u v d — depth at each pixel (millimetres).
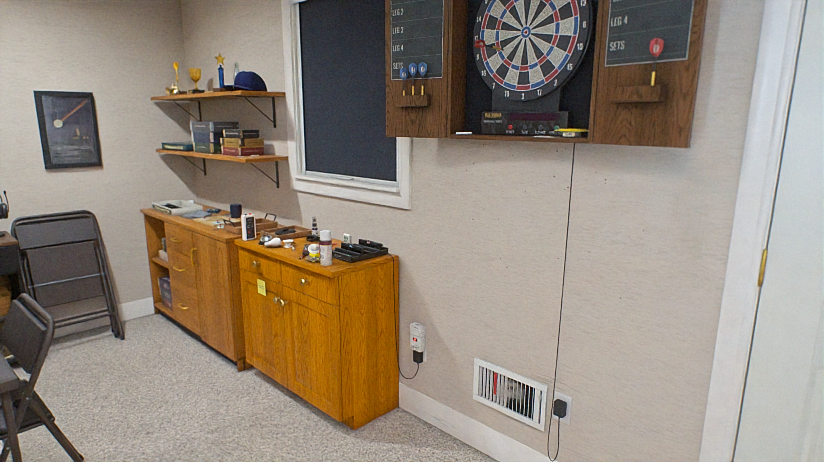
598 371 1853
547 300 1956
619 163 1686
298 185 2988
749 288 1470
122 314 3752
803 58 1320
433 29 1996
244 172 3438
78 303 3552
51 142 3290
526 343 2054
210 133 3164
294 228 3016
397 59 2113
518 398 2122
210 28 3460
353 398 2411
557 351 1937
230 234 2912
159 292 3881
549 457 2039
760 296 1468
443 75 2007
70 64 3305
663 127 1445
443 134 2054
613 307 1776
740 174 1440
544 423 2040
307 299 2403
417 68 2067
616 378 1809
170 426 2479
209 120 3677
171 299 3678
